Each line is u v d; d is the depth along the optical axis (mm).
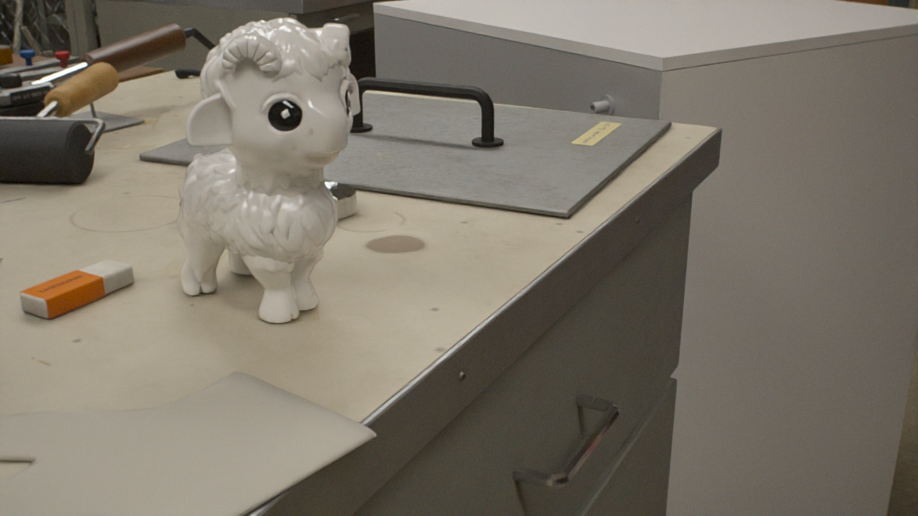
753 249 1230
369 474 444
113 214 708
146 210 716
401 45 1464
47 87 901
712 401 1272
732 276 1221
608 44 1128
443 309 550
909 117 1346
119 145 891
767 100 1163
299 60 473
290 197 505
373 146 860
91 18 2758
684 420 1250
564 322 690
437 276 596
